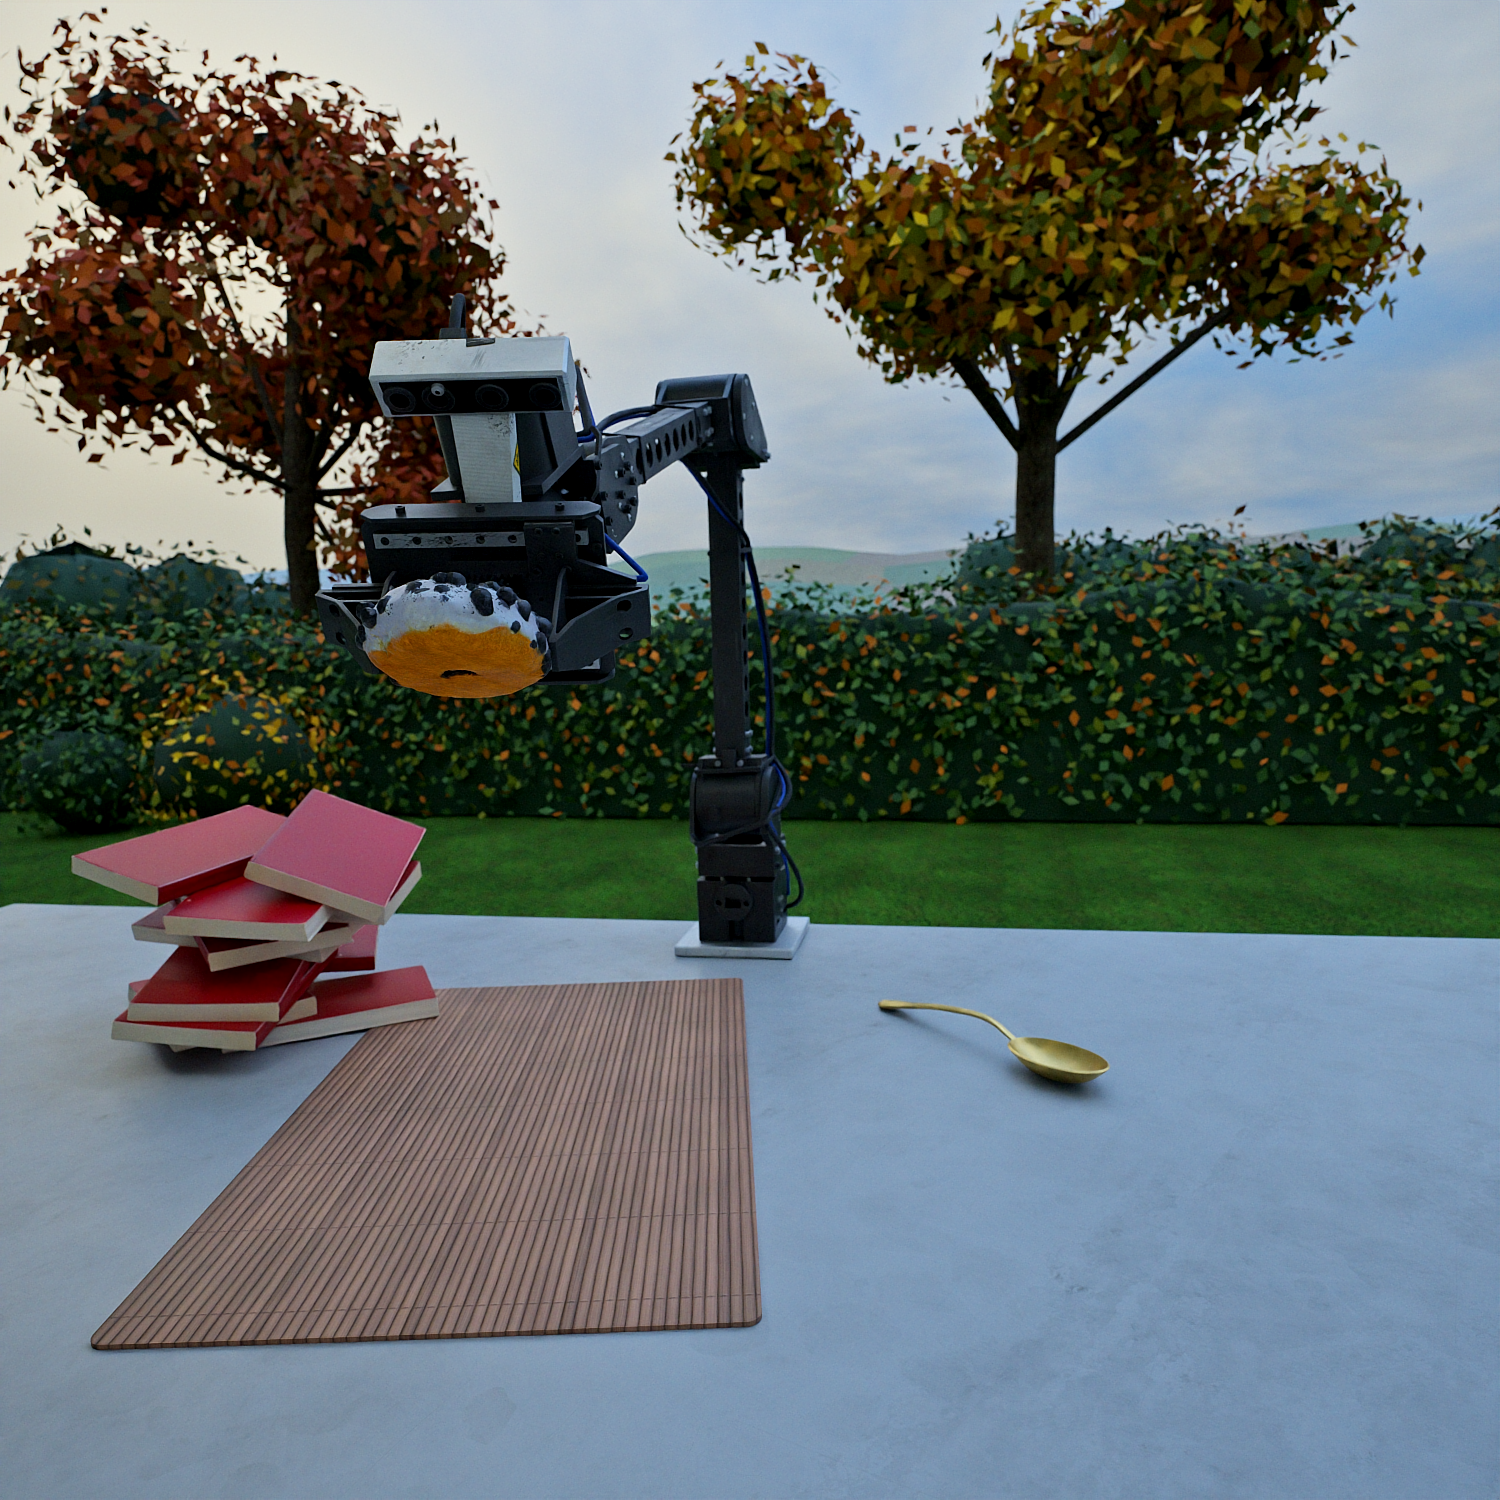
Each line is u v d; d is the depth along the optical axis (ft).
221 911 2.811
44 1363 1.630
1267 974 3.263
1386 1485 1.315
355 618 1.529
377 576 1.657
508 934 4.010
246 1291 1.790
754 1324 1.677
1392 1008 2.939
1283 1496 1.306
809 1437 1.435
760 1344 1.631
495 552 1.637
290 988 2.868
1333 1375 1.514
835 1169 2.162
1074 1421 1.447
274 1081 2.697
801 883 3.642
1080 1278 1.768
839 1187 2.091
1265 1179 2.061
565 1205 2.039
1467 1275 1.732
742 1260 1.839
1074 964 3.428
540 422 1.759
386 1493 1.360
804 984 3.323
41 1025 3.160
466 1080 2.645
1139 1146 2.212
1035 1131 2.296
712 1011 3.082
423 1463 1.409
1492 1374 1.501
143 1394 1.556
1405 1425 1.413
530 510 1.606
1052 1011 3.014
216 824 3.278
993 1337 1.628
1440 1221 1.892
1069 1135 2.272
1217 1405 1.465
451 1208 2.040
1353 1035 2.759
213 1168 2.245
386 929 4.137
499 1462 1.408
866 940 3.778
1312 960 3.381
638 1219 1.981
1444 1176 2.044
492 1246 1.906
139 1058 2.877
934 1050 2.762
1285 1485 1.322
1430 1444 1.378
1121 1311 1.678
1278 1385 1.499
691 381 3.208
